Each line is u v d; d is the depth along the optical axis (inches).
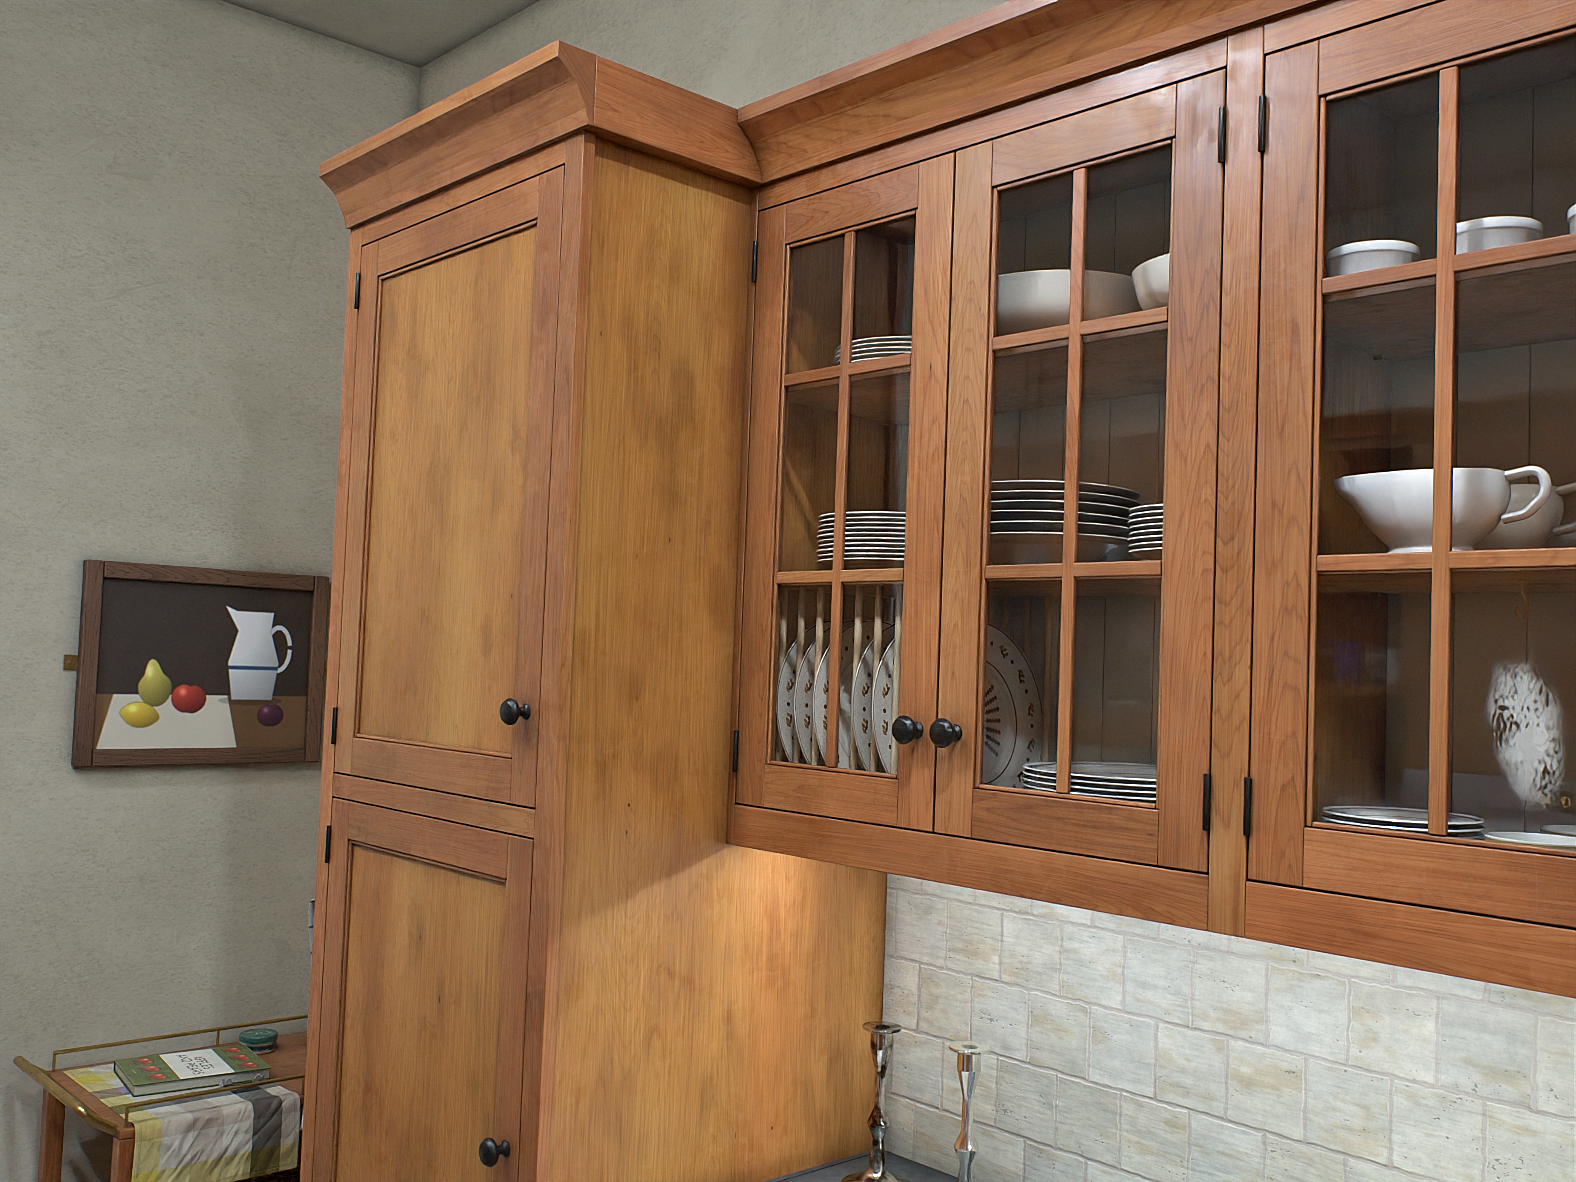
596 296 71.23
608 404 71.65
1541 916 46.71
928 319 68.10
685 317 75.08
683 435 74.90
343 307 130.27
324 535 128.81
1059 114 63.15
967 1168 74.20
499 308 75.72
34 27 112.92
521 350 73.86
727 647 76.80
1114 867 58.71
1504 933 47.51
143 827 117.89
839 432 72.18
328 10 124.16
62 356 114.06
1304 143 54.49
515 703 69.88
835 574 71.77
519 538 72.90
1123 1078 72.41
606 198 71.71
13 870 111.25
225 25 123.21
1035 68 63.49
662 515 73.90
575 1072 69.88
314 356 128.35
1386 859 50.53
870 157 71.67
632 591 72.54
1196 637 56.58
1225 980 68.63
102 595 115.45
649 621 73.26
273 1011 125.15
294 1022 126.43
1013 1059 77.48
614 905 71.58
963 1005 80.23
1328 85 53.93
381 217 85.74
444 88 131.99
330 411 129.32
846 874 82.76
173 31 120.22
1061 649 61.39
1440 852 49.19
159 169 119.32
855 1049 83.11
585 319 70.24
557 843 68.80
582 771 70.35
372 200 85.48
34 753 112.36
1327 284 53.56
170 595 119.09
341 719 85.52
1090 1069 73.87
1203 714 56.14
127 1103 103.45
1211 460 56.57
